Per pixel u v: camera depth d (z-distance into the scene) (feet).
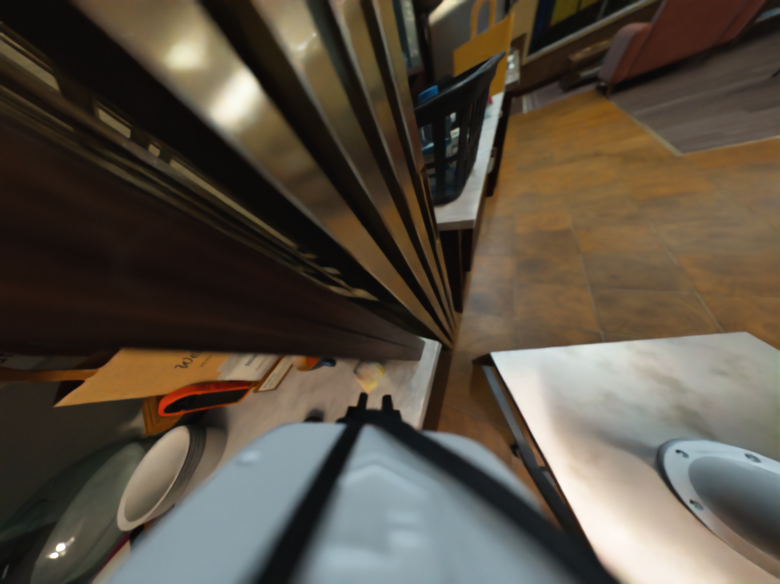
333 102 0.248
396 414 0.376
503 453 2.043
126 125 0.761
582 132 6.008
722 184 3.094
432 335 1.394
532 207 4.538
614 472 0.673
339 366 0.965
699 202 3.043
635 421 0.729
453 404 2.514
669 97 5.412
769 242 2.362
